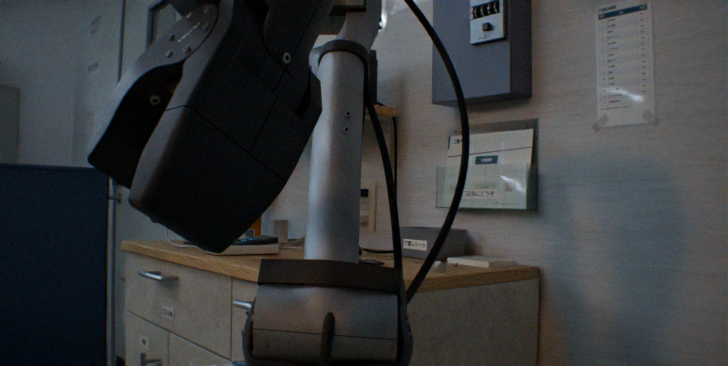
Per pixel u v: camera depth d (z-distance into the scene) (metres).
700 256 0.937
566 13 1.142
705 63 0.938
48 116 3.920
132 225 2.924
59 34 3.926
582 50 1.114
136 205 0.308
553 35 1.163
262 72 0.344
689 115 0.958
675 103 0.977
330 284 0.461
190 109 0.305
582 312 1.097
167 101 0.367
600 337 1.067
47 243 3.026
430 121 1.411
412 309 0.948
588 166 1.099
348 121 0.555
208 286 1.190
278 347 0.447
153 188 0.303
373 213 1.543
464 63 1.245
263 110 0.341
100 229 3.202
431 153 1.406
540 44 1.186
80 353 3.120
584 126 1.108
